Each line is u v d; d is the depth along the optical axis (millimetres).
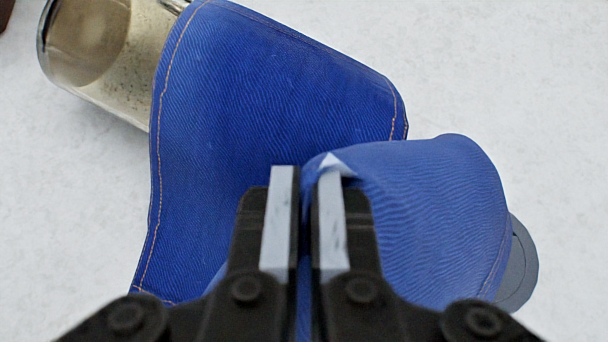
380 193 118
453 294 163
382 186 120
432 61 320
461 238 158
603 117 313
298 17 325
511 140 305
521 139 306
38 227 275
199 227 262
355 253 93
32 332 258
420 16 330
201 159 237
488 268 185
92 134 293
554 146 305
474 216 165
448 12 332
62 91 300
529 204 293
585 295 278
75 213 278
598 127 311
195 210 259
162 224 268
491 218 177
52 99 298
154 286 265
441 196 148
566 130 309
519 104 313
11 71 303
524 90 316
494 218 180
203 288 264
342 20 326
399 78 315
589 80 321
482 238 172
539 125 309
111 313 73
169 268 267
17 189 281
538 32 330
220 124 224
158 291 264
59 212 278
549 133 308
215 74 222
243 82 221
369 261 91
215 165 236
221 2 260
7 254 269
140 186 285
